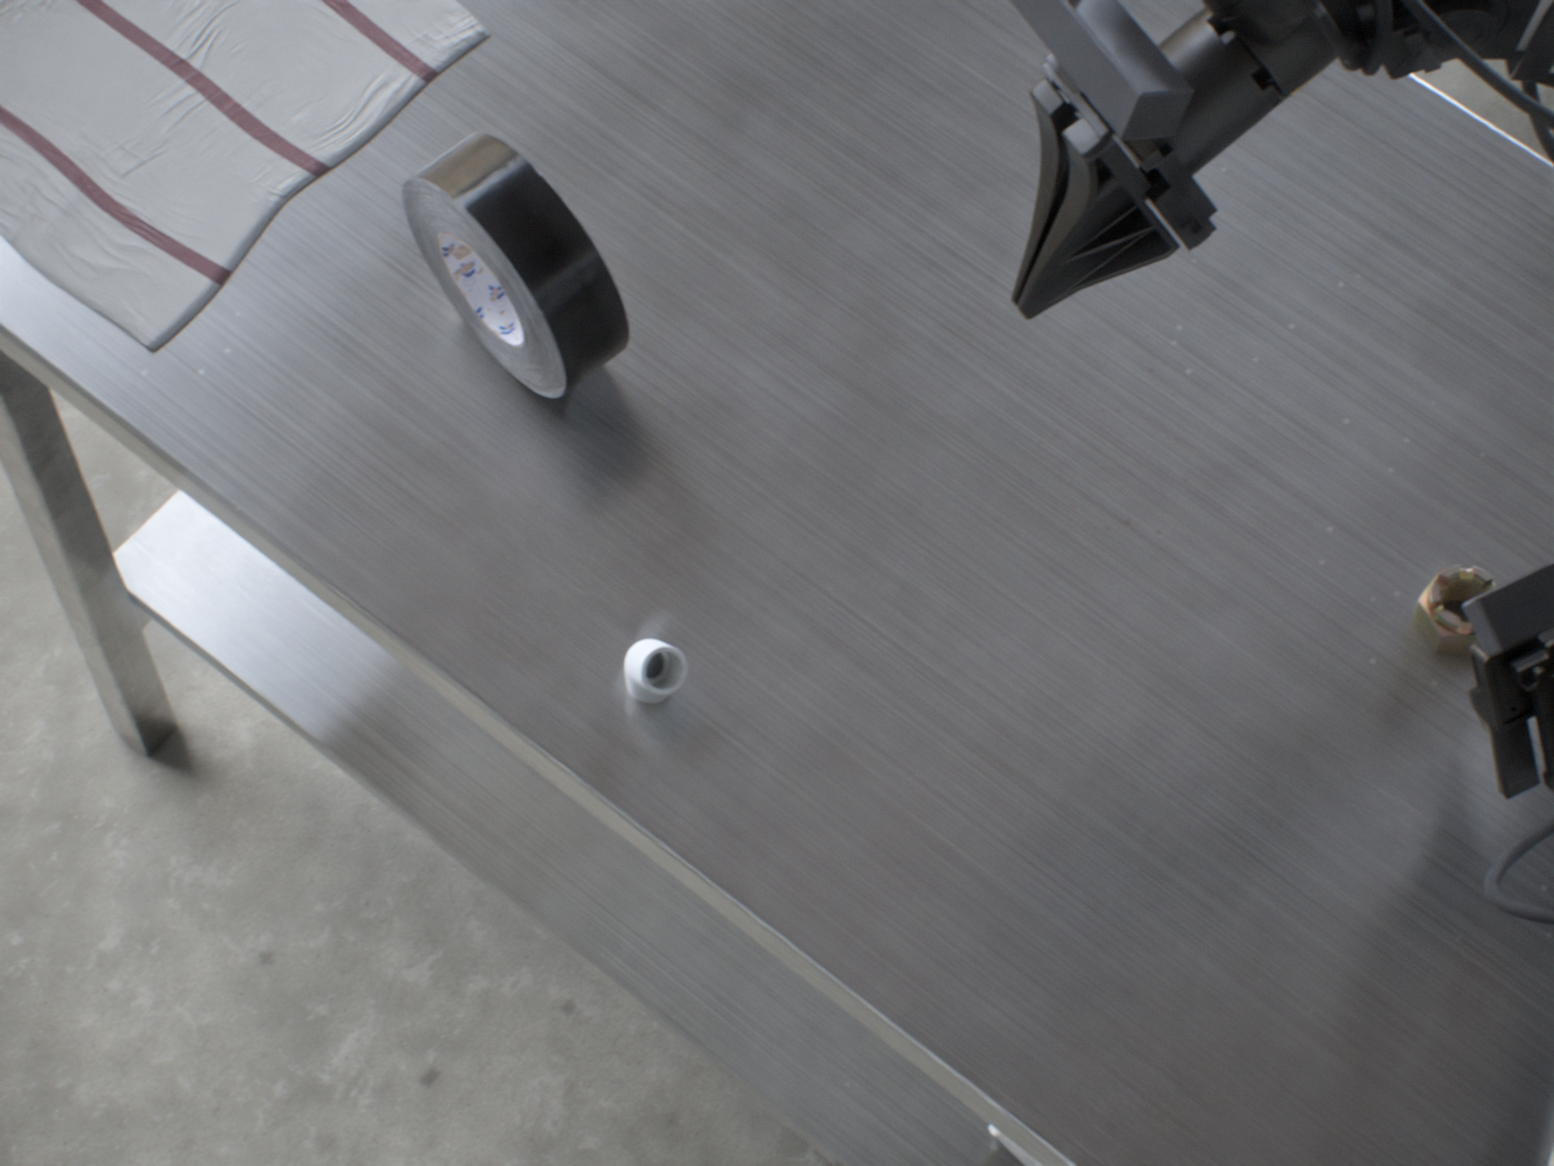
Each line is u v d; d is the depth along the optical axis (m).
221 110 2.268
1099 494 2.129
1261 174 2.229
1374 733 2.054
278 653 2.815
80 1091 2.888
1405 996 1.981
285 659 2.812
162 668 3.059
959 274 2.201
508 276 2.058
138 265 2.216
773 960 2.689
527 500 2.136
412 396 2.170
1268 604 2.093
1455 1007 1.978
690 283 2.202
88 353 2.189
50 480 2.639
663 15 2.294
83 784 3.011
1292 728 2.057
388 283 2.207
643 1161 2.851
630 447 2.151
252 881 2.968
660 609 2.101
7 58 2.289
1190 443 2.143
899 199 2.226
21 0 2.309
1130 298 2.190
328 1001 2.918
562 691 2.078
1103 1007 1.983
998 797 2.041
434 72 2.276
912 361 2.173
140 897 2.964
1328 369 2.164
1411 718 2.058
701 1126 2.863
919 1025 1.980
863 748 2.057
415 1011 2.913
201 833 2.989
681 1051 2.892
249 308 2.201
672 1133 2.861
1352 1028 1.974
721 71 2.273
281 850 2.980
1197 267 2.199
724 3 2.297
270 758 3.018
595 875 2.723
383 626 2.101
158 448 2.158
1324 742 2.052
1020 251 2.207
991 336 2.180
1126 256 1.754
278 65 2.282
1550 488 2.124
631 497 2.135
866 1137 2.624
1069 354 2.173
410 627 2.099
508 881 2.723
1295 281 2.193
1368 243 2.204
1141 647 2.082
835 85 2.266
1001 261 2.204
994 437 2.148
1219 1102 1.956
